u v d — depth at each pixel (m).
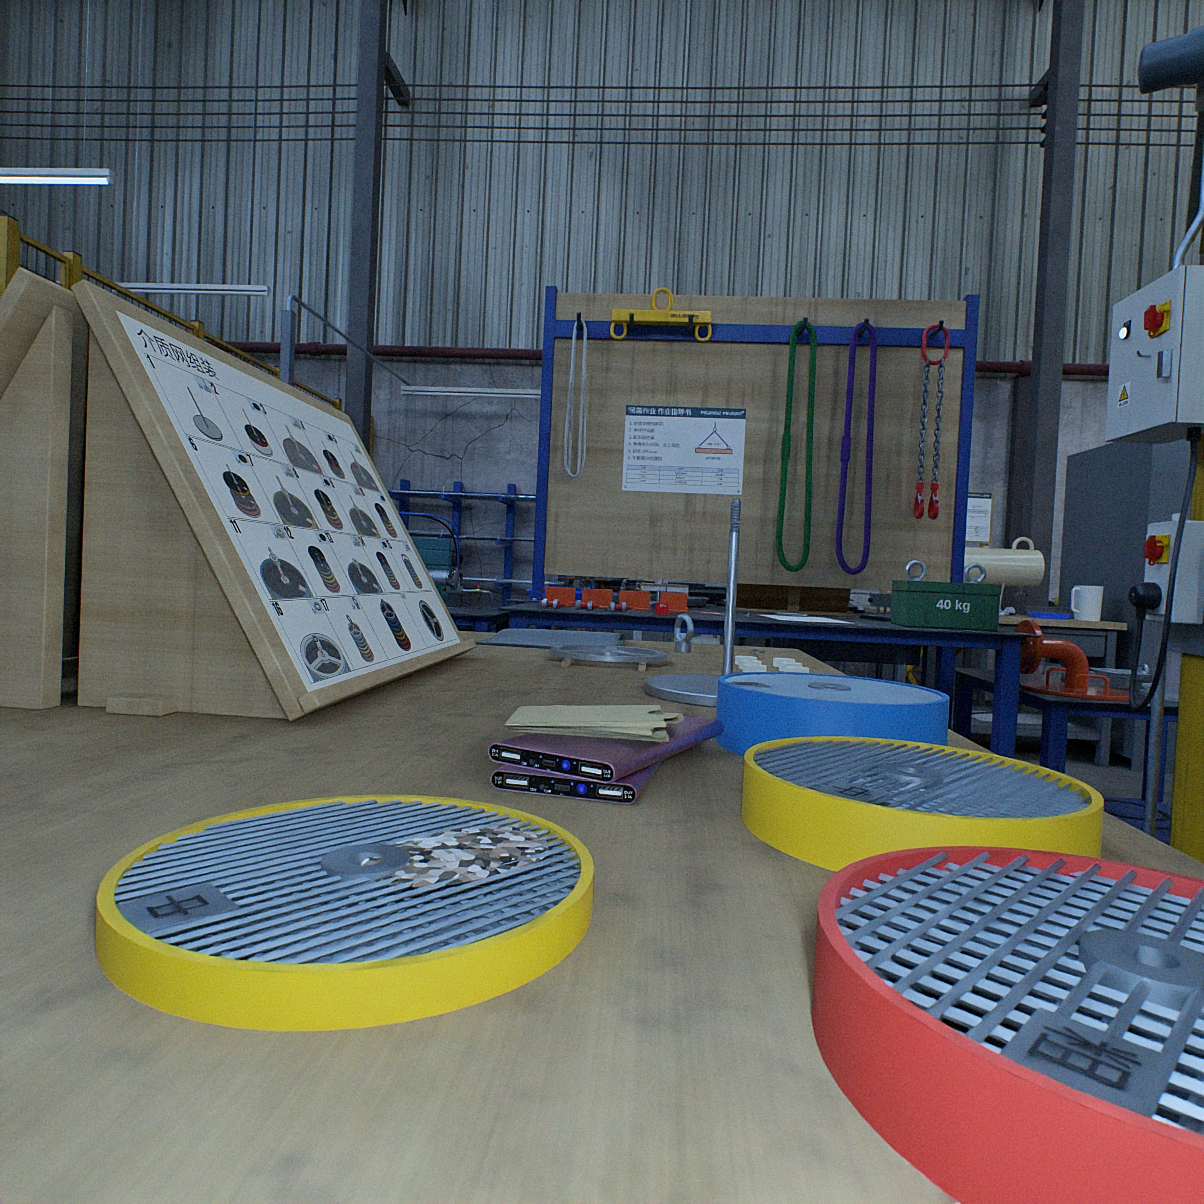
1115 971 0.180
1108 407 1.995
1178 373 1.744
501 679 0.807
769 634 2.282
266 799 0.369
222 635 0.557
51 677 0.555
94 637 0.565
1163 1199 0.124
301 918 0.223
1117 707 2.260
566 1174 0.148
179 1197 0.138
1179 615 1.818
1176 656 2.350
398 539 0.936
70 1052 0.177
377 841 0.286
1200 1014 0.173
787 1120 0.166
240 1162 0.147
